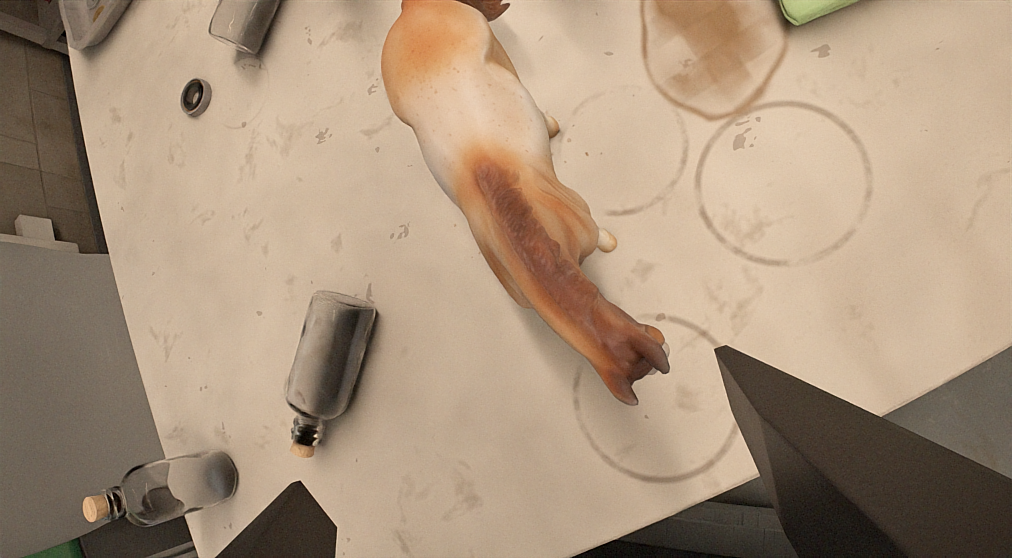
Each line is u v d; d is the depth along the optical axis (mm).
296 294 379
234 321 399
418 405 335
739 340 270
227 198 413
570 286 148
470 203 195
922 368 238
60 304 759
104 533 878
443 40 201
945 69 243
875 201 252
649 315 288
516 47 331
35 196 1407
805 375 257
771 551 762
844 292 254
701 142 285
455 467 322
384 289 351
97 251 1508
